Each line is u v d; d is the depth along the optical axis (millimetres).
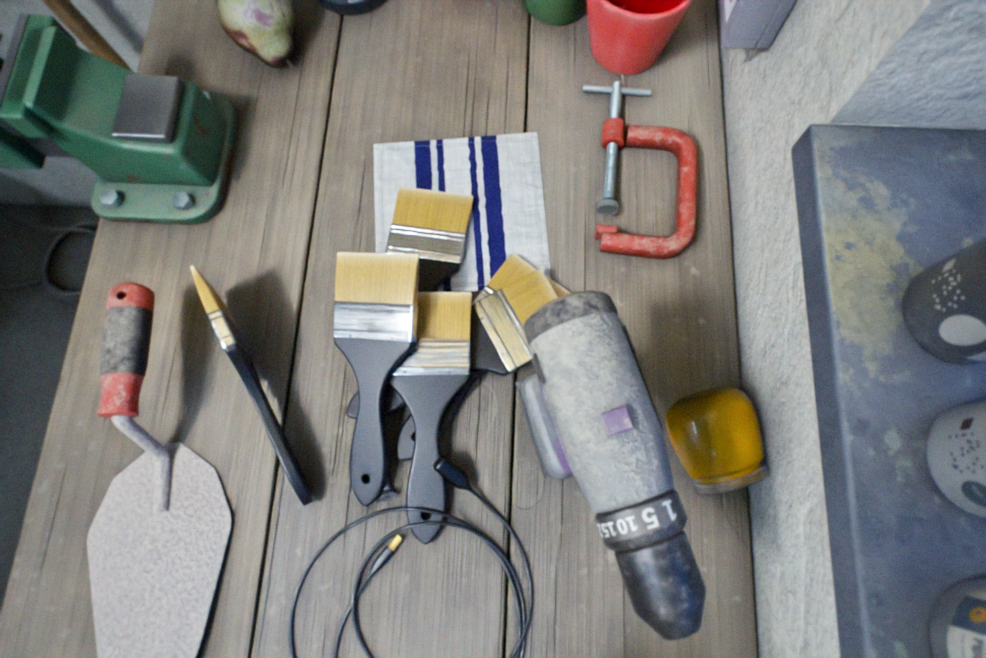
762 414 496
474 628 482
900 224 382
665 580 306
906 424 347
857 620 324
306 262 572
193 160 536
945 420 335
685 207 555
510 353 521
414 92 620
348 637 479
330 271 565
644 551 311
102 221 578
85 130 492
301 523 503
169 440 521
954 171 393
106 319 472
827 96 408
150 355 542
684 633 307
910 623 318
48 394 1435
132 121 507
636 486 314
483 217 581
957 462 315
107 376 456
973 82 362
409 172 594
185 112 526
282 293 559
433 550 498
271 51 597
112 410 448
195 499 504
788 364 452
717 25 647
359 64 629
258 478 513
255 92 619
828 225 382
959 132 401
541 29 643
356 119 611
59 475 512
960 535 330
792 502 436
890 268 374
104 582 483
